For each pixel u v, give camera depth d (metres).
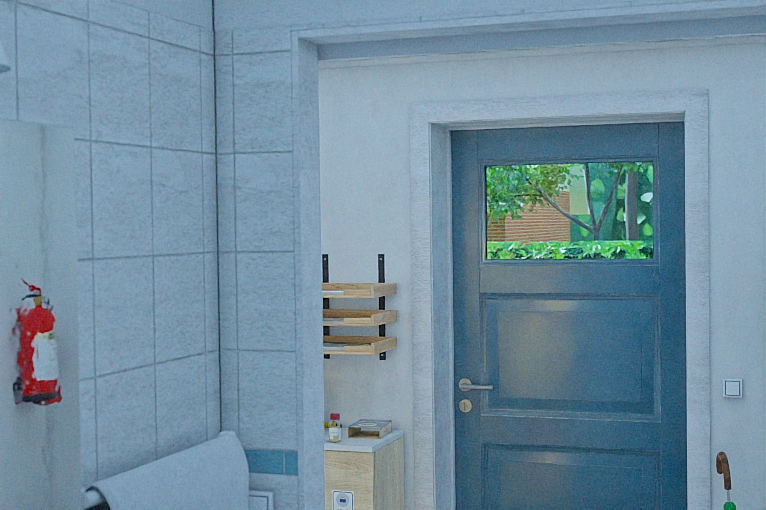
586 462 4.793
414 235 4.724
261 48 2.462
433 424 4.735
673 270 4.653
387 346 4.659
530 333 4.848
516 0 2.290
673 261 4.652
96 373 2.082
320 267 2.612
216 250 2.501
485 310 4.913
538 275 4.827
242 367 2.496
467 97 4.653
